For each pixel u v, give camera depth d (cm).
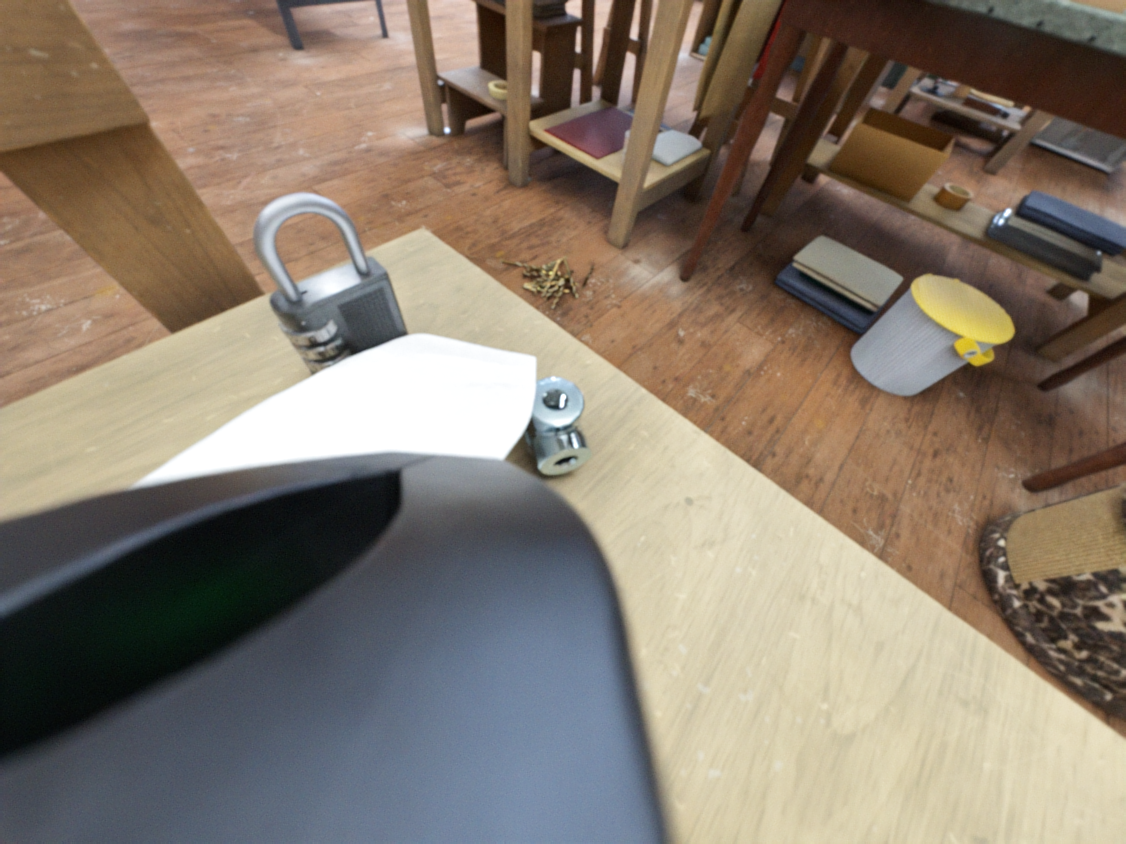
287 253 122.0
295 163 150.1
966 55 69.3
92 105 19.6
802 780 17.3
